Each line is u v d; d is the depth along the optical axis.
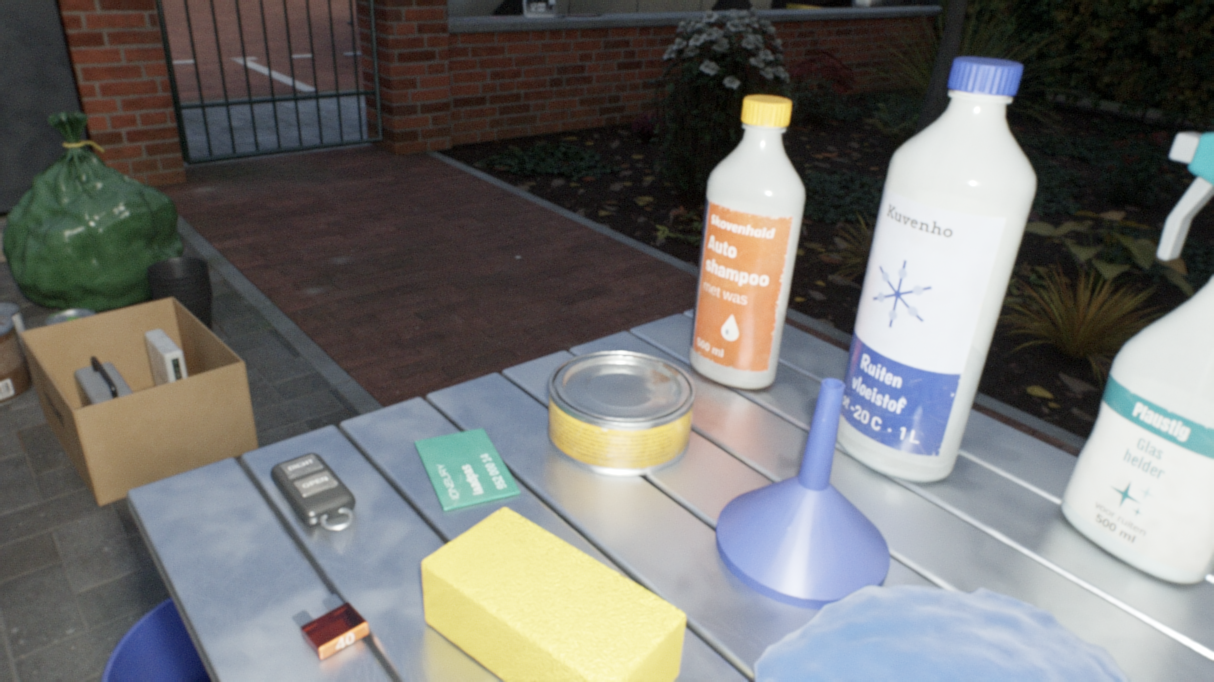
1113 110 6.436
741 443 0.641
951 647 0.412
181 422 1.686
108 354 1.939
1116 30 5.839
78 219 2.238
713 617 0.476
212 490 0.557
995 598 0.461
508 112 4.503
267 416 1.952
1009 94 0.503
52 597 1.414
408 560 0.506
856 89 6.445
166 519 0.528
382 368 2.187
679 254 3.071
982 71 0.498
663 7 7.290
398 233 3.121
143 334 1.978
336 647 0.438
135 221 2.314
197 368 2.004
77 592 1.429
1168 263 2.773
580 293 2.699
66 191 2.257
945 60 3.863
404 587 0.485
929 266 0.536
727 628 0.469
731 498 0.578
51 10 2.885
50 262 2.233
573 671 0.384
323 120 4.742
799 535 0.495
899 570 0.520
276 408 1.986
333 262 2.831
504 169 3.985
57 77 2.969
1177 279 2.788
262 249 2.904
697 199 3.667
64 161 2.304
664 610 0.418
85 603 1.407
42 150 3.024
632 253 3.057
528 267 2.879
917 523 0.563
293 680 0.423
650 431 0.581
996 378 2.314
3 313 2.105
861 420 0.610
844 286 2.877
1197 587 0.520
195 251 2.855
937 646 0.414
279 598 0.473
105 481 1.622
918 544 0.543
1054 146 5.031
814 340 0.811
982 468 0.627
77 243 2.240
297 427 1.918
